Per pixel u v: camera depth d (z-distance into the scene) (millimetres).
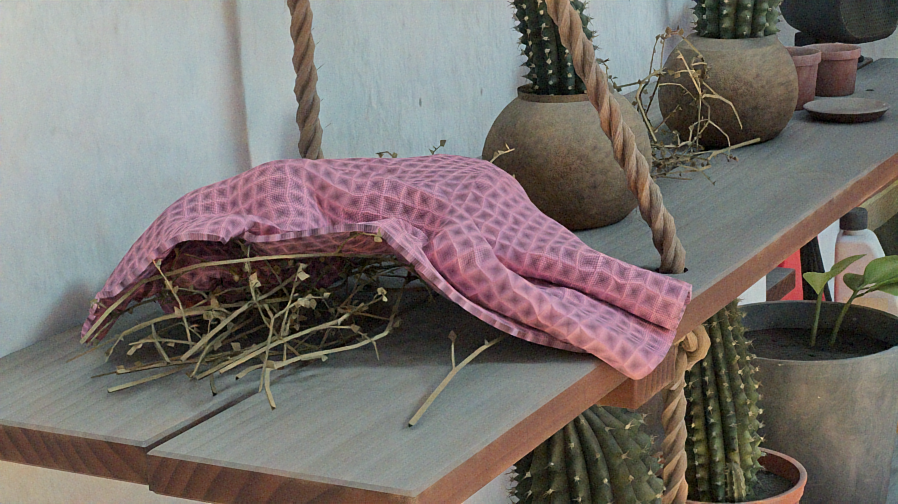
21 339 860
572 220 1015
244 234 804
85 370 816
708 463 1288
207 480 705
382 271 940
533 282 838
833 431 1413
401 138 1155
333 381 788
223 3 978
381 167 901
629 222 1040
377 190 829
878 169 1168
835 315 1537
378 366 805
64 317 886
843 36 1484
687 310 888
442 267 802
